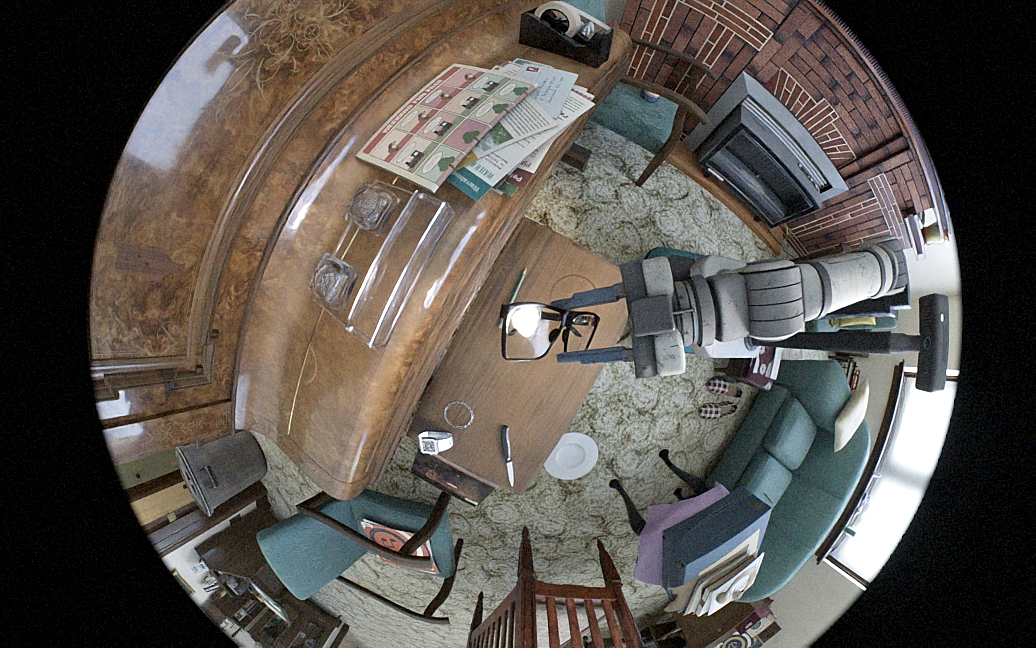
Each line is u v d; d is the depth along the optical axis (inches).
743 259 45.03
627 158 45.77
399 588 41.43
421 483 43.23
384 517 29.64
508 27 13.88
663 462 43.40
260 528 30.44
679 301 7.52
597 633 16.18
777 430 30.20
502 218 17.48
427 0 6.95
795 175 24.61
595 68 14.61
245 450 36.15
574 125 18.83
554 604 22.46
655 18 18.36
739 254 45.07
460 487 31.77
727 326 6.76
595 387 44.05
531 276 22.97
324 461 13.45
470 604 41.40
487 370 22.66
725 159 36.65
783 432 28.98
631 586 41.65
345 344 13.78
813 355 44.13
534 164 13.71
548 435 22.43
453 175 12.99
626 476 43.33
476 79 12.77
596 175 45.56
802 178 24.46
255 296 10.76
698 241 45.11
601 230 45.11
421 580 41.79
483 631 23.35
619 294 9.30
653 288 8.21
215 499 18.01
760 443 33.18
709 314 6.84
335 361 13.74
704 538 18.48
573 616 19.98
